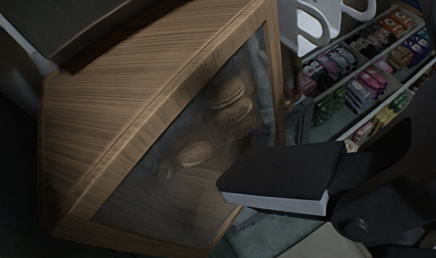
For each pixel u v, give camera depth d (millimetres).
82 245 321
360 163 51
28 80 317
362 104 1715
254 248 1578
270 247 1553
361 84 1719
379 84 1720
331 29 401
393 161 50
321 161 58
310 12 286
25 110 345
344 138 1492
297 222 1598
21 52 284
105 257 356
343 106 1992
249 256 1555
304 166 60
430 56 2002
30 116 370
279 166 66
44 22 199
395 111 1557
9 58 278
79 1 205
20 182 271
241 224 1602
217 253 1128
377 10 2094
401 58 1723
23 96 328
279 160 69
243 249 1593
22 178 279
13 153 285
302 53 388
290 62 614
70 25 217
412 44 1768
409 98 1553
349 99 1826
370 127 1506
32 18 190
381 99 1869
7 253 190
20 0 172
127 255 423
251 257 1548
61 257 265
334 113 1981
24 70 303
